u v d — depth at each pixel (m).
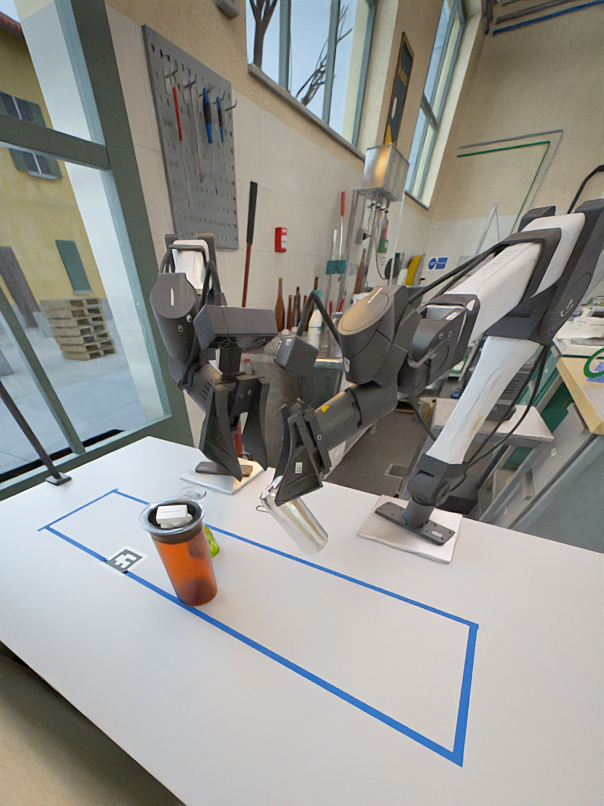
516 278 0.313
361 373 0.303
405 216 3.096
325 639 0.479
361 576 0.578
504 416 0.473
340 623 0.501
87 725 0.974
